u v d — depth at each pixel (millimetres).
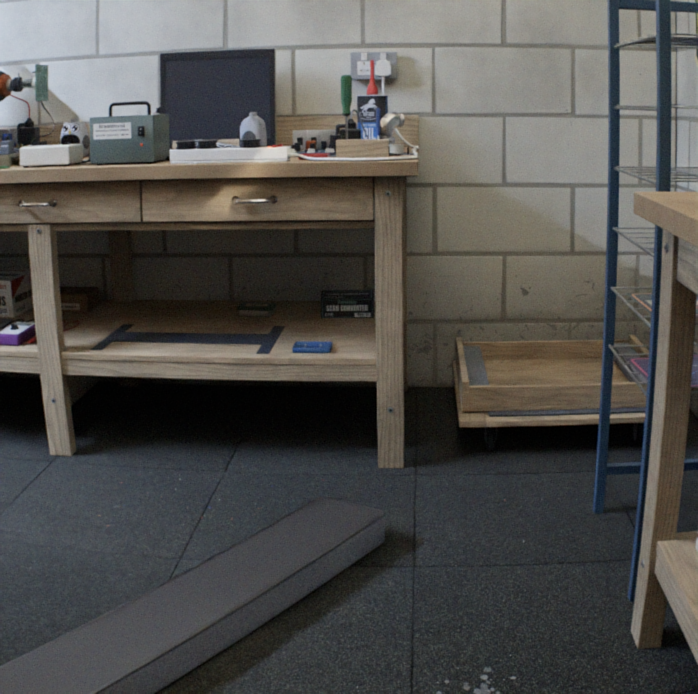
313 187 2259
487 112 2929
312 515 1914
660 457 1418
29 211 2277
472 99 2923
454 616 1627
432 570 1813
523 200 2972
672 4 1880
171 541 1915
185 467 2349
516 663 1459
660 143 1513
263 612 1577
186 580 1606
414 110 2932
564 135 2937
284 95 2928
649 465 1482
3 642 1438
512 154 2949
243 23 2893
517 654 1488
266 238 3001
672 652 1456
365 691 1382
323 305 2766
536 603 1665
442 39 2895
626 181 2957
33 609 1569
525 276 3009
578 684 1384
